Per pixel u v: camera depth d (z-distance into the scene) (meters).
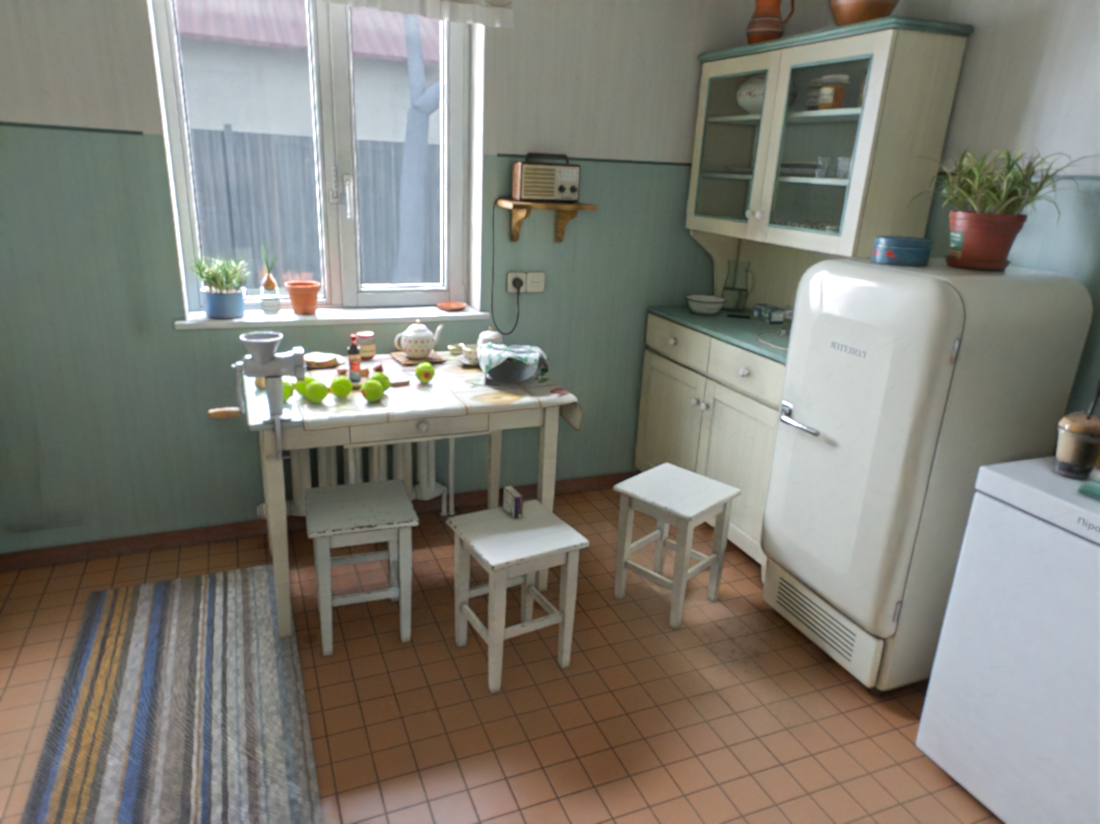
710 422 2.999
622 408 3.538
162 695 2.116
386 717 2.078
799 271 3.092
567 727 2.073
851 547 2.162
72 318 2.562
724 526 2.598
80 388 2.636
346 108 2.818
